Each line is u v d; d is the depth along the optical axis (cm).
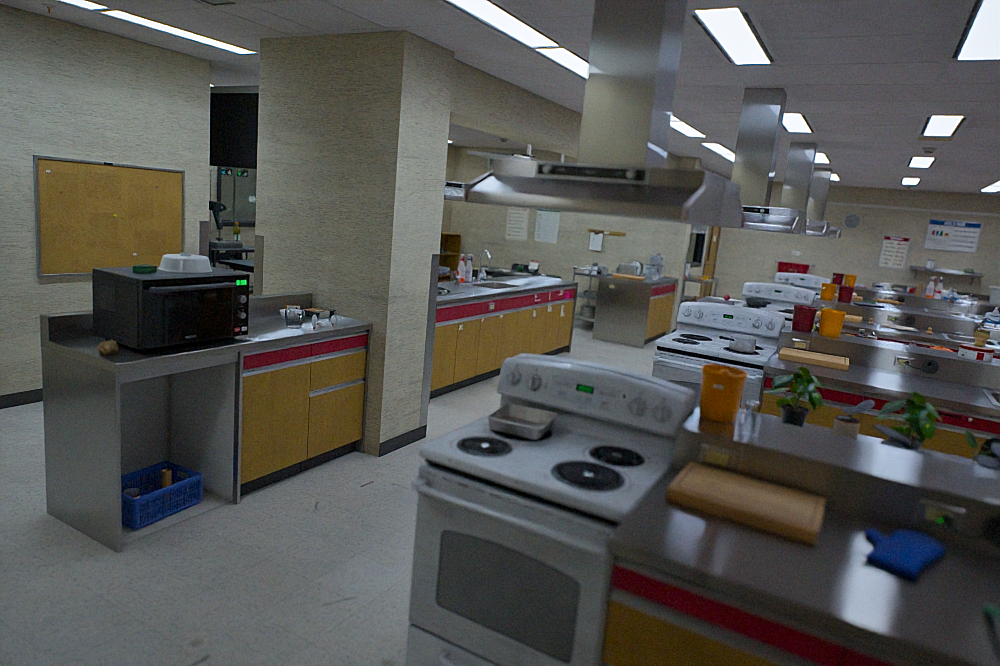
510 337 689.7
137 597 274.9
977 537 181.2
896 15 290.6
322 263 451.9
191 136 559.5
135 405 364.4
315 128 441.4
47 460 328.0
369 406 445.1
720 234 1352.5
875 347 441.2
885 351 438.5
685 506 197.7
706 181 204.3
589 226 1075.8
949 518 186.8
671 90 239.0
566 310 807.8
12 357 469.1
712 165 1086.7
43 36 452.1
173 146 547.1
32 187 461.9
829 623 148.6
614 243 1057.9
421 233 445.3
